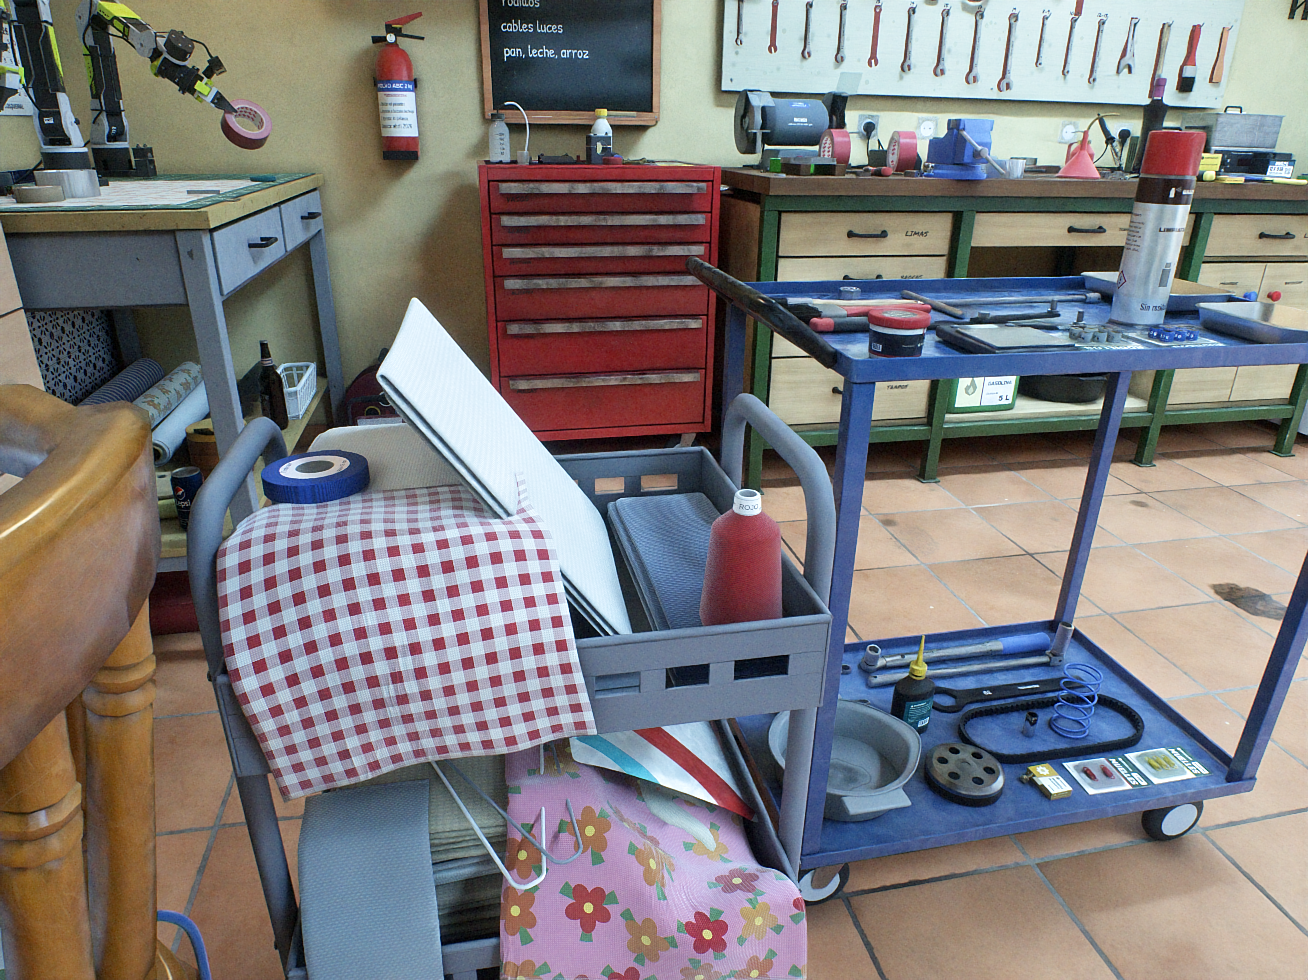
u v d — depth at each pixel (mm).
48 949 358
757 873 711
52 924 355
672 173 2305
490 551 558
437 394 603
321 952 622
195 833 1290
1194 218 2507
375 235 2665
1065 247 3087
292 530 552
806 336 846
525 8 2496
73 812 345
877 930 1150
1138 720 1354
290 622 526
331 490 605
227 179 2199
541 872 667
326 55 2446
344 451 664
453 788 705
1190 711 1598
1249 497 2569
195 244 1421
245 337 2703
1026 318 1092
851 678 1478
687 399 2573
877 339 896
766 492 2556
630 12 2557
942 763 1279
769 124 2469
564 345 2431
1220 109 3075
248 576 530
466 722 553
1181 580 2076
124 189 1815
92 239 1394
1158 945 1127
